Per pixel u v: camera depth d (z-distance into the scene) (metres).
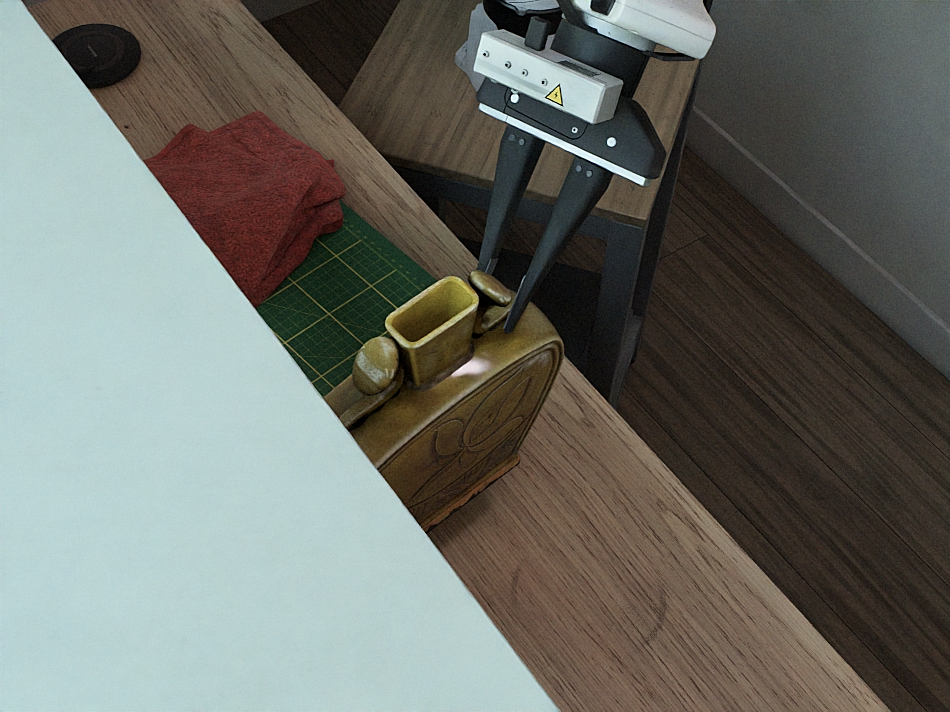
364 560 0.654
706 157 2.557
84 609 0.632
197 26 1.419
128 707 0.602
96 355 0.728
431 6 1.711
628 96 0.825
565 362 1.150
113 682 0.609
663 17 0.744
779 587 1.991
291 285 1.189
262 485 0.679
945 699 1.888
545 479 1.073
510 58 0.784
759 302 2.350
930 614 1.973
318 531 0.664
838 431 2.179
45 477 0.677
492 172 1.521
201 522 0.664
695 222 2.469
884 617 1.967
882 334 2.314
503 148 0.859
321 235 1.228
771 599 1.012
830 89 2.204
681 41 0.753
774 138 2.381
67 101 0.857
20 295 0.753
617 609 1.002
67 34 1.384
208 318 0.748
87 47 1.373
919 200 2.143
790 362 2.266
